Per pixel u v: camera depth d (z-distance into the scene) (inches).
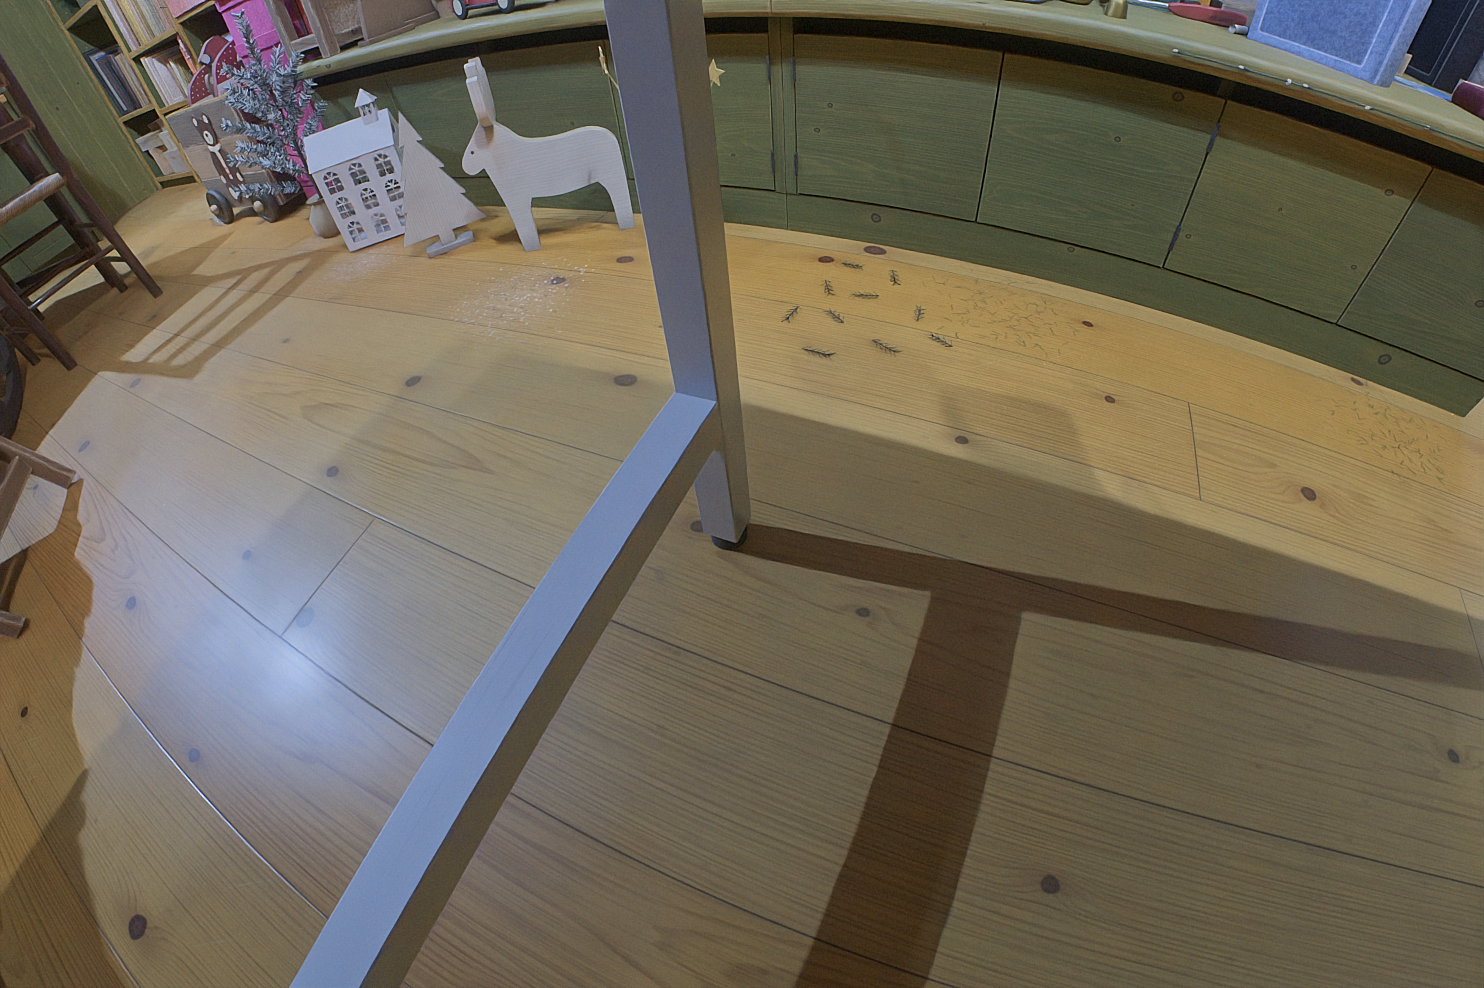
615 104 39.10
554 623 13.84
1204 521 24.05
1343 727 17.32
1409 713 17.01
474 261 44.23
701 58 11.19
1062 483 26.07
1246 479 25.33
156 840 17.68
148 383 40.27
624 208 43.40
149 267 61.27
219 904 16.35
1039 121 29.12
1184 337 32.62
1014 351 32.19
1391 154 20.30
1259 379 29.92
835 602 23.31
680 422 17.72
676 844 18.09
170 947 15.12
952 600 22.92
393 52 39.05
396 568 25.80
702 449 18.11
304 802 19.04
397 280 44.05
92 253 51.82
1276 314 30.24
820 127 35.11
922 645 21.86
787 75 33.09
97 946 14.73
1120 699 19.62
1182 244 30.37
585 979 15.45
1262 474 25.44
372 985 9.10
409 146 38.78
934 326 33.96
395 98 44.46
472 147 36.45
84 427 37.68
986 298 35.66
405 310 40.59
